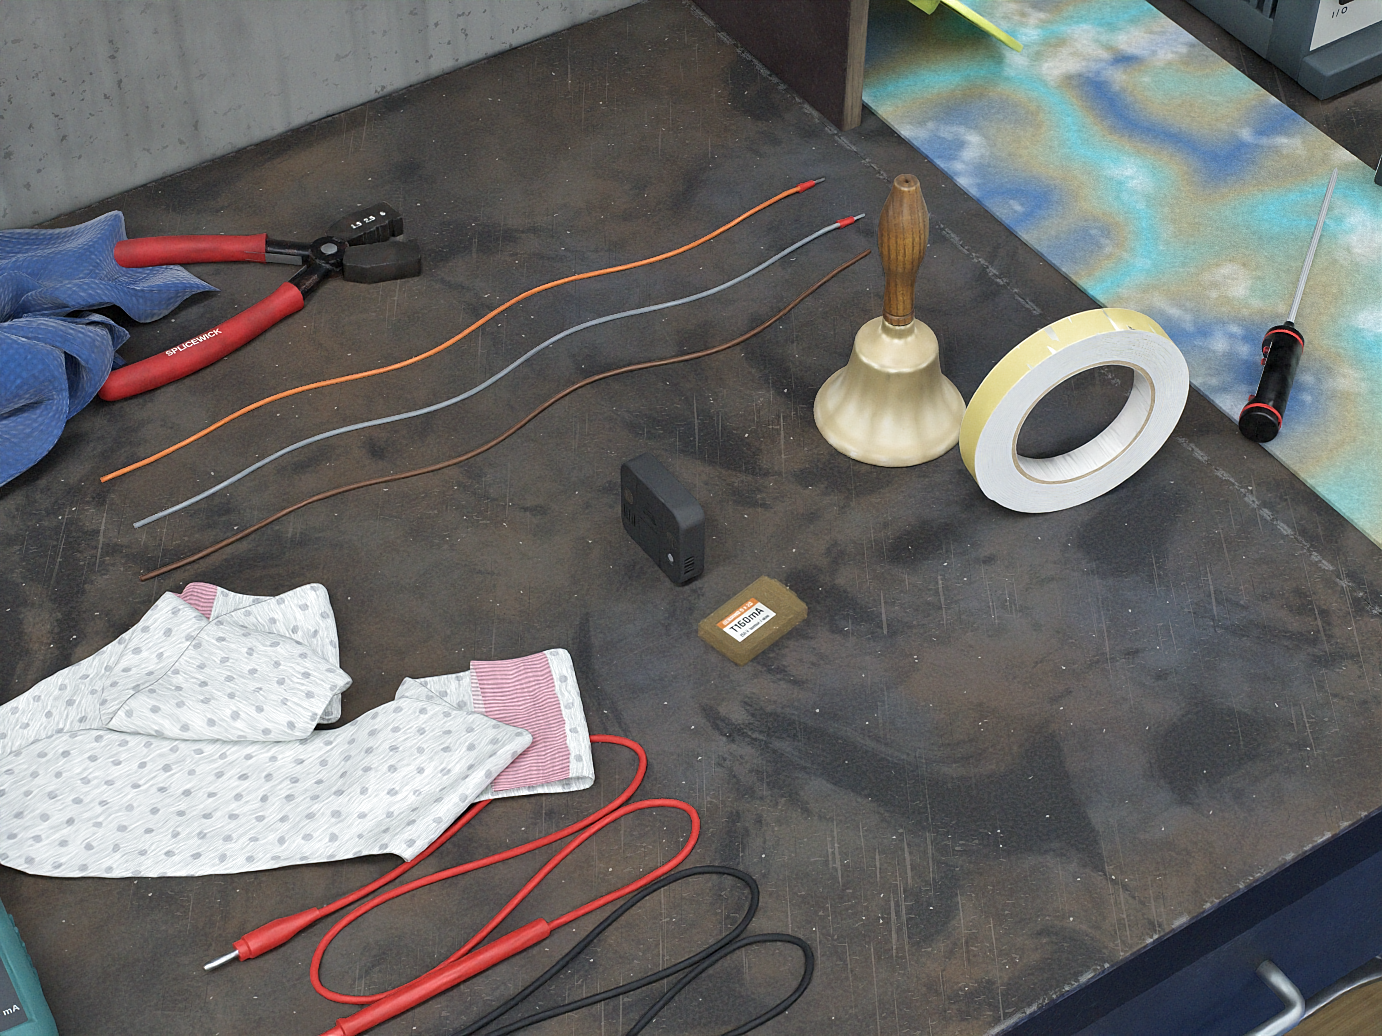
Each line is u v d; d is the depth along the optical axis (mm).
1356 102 1641
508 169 1583
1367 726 1287
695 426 1429
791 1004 1169
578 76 1649
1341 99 1643
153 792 1244
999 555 1365
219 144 1595
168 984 1173
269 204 1557
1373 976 1978
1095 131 1611
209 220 1546
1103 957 1190
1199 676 1308
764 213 1557
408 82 1650
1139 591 1348
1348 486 1399
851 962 1186
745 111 1626
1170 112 1624
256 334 1468
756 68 1658
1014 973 1183
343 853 1217
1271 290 1507
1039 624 1331
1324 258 1526
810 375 1459
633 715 1286
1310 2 1604
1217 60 1665
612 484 1397
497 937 1193
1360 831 1261
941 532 1376
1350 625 1334
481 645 1316
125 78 1526
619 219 1552
